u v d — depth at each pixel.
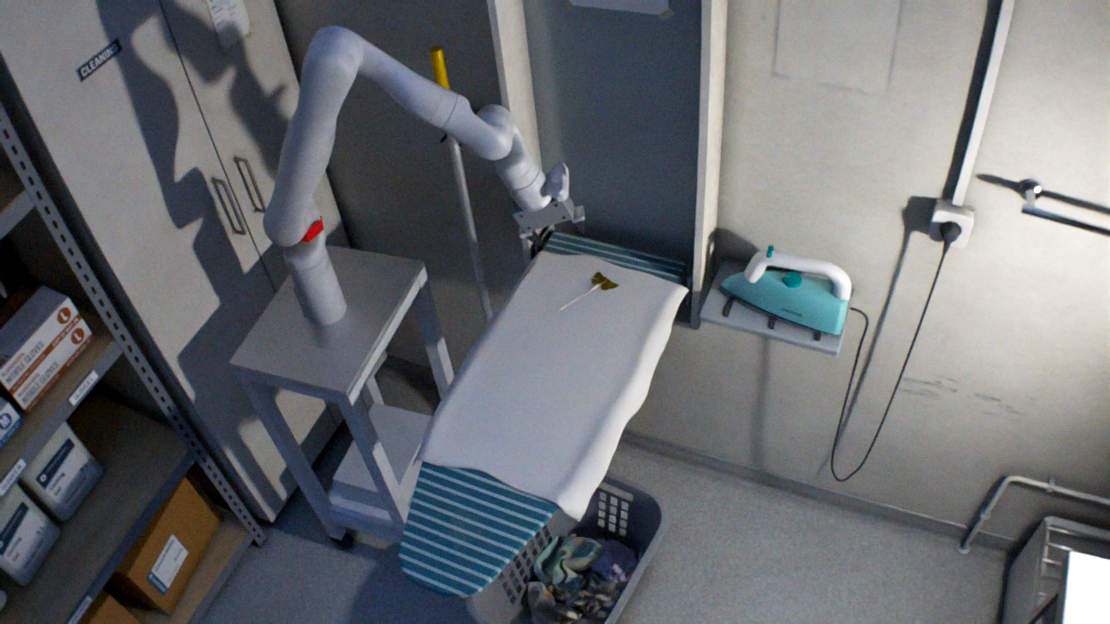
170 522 2.149
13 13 1.231
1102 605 1.154
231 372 2.067
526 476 1.519
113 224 1.594
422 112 1.408
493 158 1.470
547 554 2.312
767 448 2.301
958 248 1.566
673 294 1.796
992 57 1.247
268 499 2.340
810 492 2.356
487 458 1.554
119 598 2.225
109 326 1.706
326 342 1.807
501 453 1.559
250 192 1.973
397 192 2.197
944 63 1.315
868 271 1.714
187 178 1.763
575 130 1.783
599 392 1.636
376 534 2.234
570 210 1.621
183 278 1.829
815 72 1.448
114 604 1.969
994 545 2.163
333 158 2.209
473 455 1.561
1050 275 1.500
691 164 1.714
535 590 2.240
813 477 2.306
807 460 2.262
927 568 2.178
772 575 2.233
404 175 2.137
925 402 1.905
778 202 1.695
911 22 1.293
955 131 1.395
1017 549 2.130
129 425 2.123
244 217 1.976
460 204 2.125
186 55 1.657
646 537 2.238
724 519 2.374
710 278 1.899
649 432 2.490
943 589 2.125
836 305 1.632
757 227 1.767
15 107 1.337
